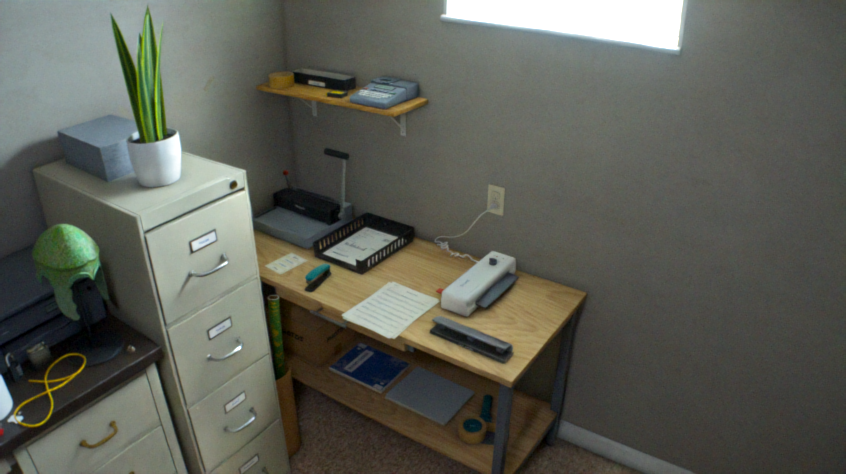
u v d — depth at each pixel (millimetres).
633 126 1983
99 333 1747
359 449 2633
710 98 1805
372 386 2660
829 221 1733
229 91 2520
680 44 1790
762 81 1696
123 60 1571
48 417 1441
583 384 2517
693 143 1891
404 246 2607
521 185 2314
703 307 2087
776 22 1607
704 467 2333
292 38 2655
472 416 2460
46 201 1898
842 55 1536
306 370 2772
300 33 2618
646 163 2007
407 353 2890
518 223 2388
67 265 1475
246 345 2048
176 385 1840
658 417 2370
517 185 2324
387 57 2419
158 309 1709
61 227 1491
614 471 2519
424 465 2559
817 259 1796
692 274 2065
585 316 2382
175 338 1783
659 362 2273
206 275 1769
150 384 1750
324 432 2716
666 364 2259
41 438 1476
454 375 2757
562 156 2172
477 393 2654
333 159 2806
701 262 2030
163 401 1808
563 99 2084
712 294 2050
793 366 1970
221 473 2104
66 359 1643
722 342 2094
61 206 1837
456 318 2170
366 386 2682
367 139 2646
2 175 1824
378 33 2396
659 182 2007
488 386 2694
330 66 2599
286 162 2919
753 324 2003
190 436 1945
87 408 1585
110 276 1811
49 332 1657
